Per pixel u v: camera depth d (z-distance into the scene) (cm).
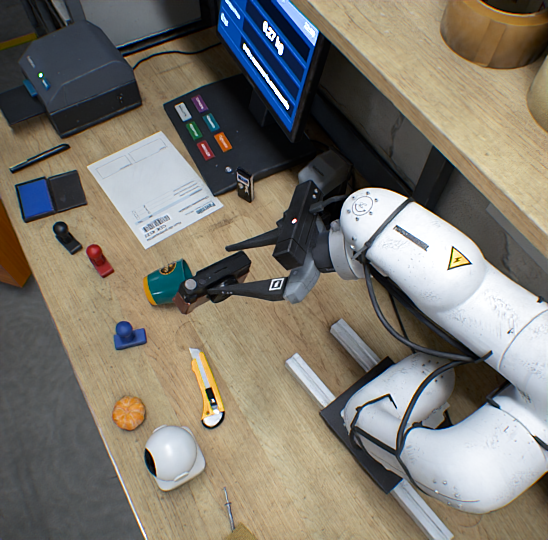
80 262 109.8
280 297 62.5
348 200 54.8
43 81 118.0
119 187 120.1
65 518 165.6
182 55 144.1
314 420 94.4
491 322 45.8
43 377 188.5
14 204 117.0
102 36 125.4
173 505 86.7
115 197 118.6
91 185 120.3
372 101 108.9
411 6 55.3
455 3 49.1
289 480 89.2
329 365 99.8
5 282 190.2
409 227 49.0
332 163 101.4
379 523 86.2
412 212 49.8
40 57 120.4
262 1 103.5
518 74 50.2
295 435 93.0
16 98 123.5
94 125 129.9
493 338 45.6
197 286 68.9
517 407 47.8
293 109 104.9
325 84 122.6
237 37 117.3
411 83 49.2
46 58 119.7
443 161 89.9
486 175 43.8
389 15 54.4
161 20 150.4
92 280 107.7
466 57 50.8
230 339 101.9
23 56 123.6
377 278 55.2
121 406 90.7
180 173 122.6
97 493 169.5
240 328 103.2
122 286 107.2
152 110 133.0
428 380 54.6
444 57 51.2
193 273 109.2
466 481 44.9
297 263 57.1
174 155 125.4
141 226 114.7
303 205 60.2
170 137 128.5
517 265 92.7
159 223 115.3
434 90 48.8
